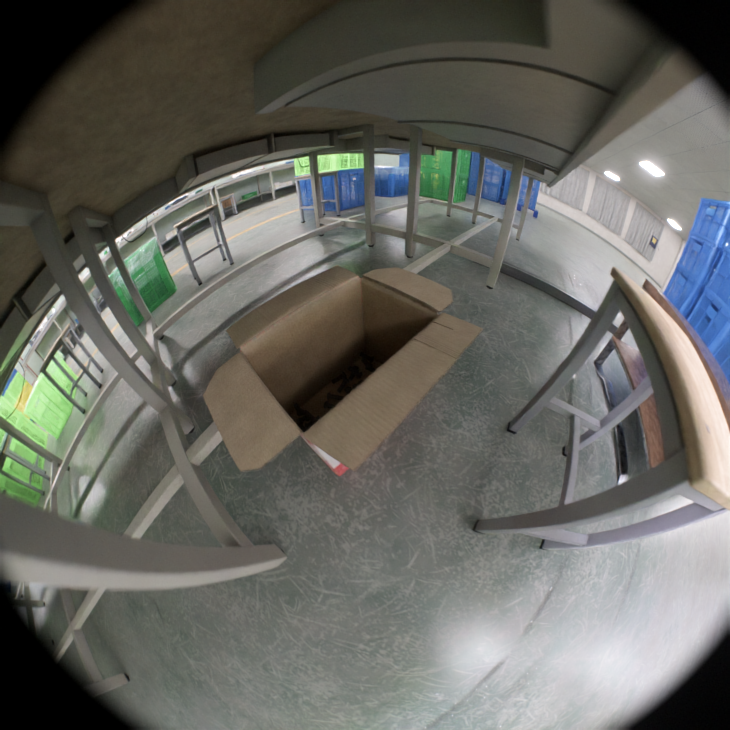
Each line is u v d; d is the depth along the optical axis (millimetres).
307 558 315
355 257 1074
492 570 280
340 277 446
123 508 235
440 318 353
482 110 148
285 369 435
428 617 223
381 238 1263
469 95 109
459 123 255
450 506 390
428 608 239
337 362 566
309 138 625
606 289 1169
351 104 183
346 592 269
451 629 192
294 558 311
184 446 321
